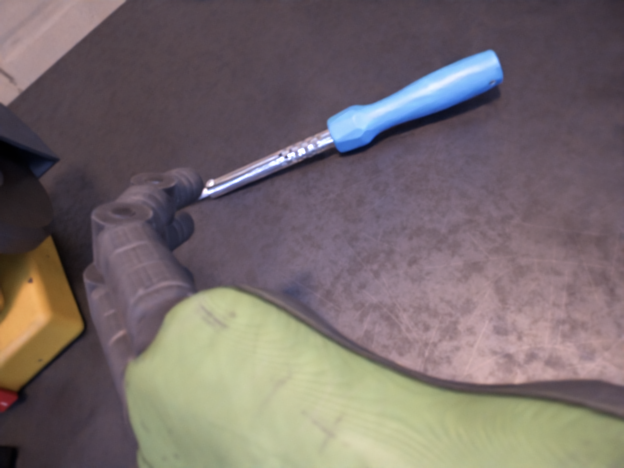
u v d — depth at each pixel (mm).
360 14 373
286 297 79
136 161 395
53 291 319
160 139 396
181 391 68
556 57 281
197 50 441
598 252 220
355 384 64
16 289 314
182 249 326
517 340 216
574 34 284
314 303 266
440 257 250
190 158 369
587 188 237
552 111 265
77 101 485
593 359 200
